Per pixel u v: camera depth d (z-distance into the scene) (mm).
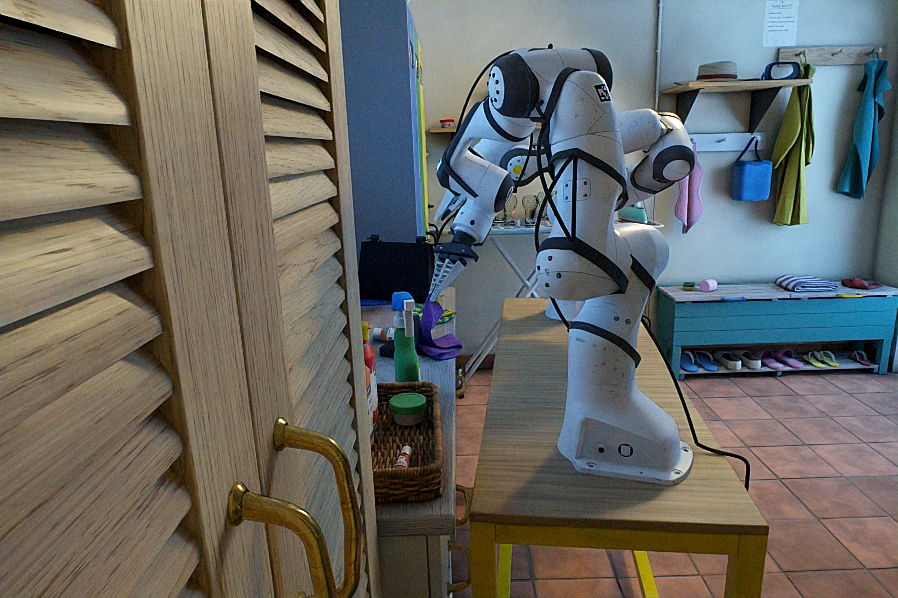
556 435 1078
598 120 888
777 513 2016
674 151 1493
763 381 3120
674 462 940
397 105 1878
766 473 2258
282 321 375
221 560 269
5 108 151
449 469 862
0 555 153
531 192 3210
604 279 877
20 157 163
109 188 196
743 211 3223
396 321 1100
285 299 417
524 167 1383
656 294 3318
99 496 190
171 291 231
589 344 938
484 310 3372
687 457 968
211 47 276
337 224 581
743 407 2827
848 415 2703
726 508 844
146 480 214
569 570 1784
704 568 1769
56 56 184
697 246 3272
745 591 830
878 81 2945
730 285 3253
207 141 269
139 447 218
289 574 372
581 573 1769
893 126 3096
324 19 536
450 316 1634
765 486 2175
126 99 210
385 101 1875
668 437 932
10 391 151
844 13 2976
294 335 430
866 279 3279
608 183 891
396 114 1885
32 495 156
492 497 893
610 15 2992
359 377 651
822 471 2255
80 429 181
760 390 3009
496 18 3001
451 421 1014
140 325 213
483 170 1341
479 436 2640
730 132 3124
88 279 184
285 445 355
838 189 3150
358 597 618
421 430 969
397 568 790
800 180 3030
